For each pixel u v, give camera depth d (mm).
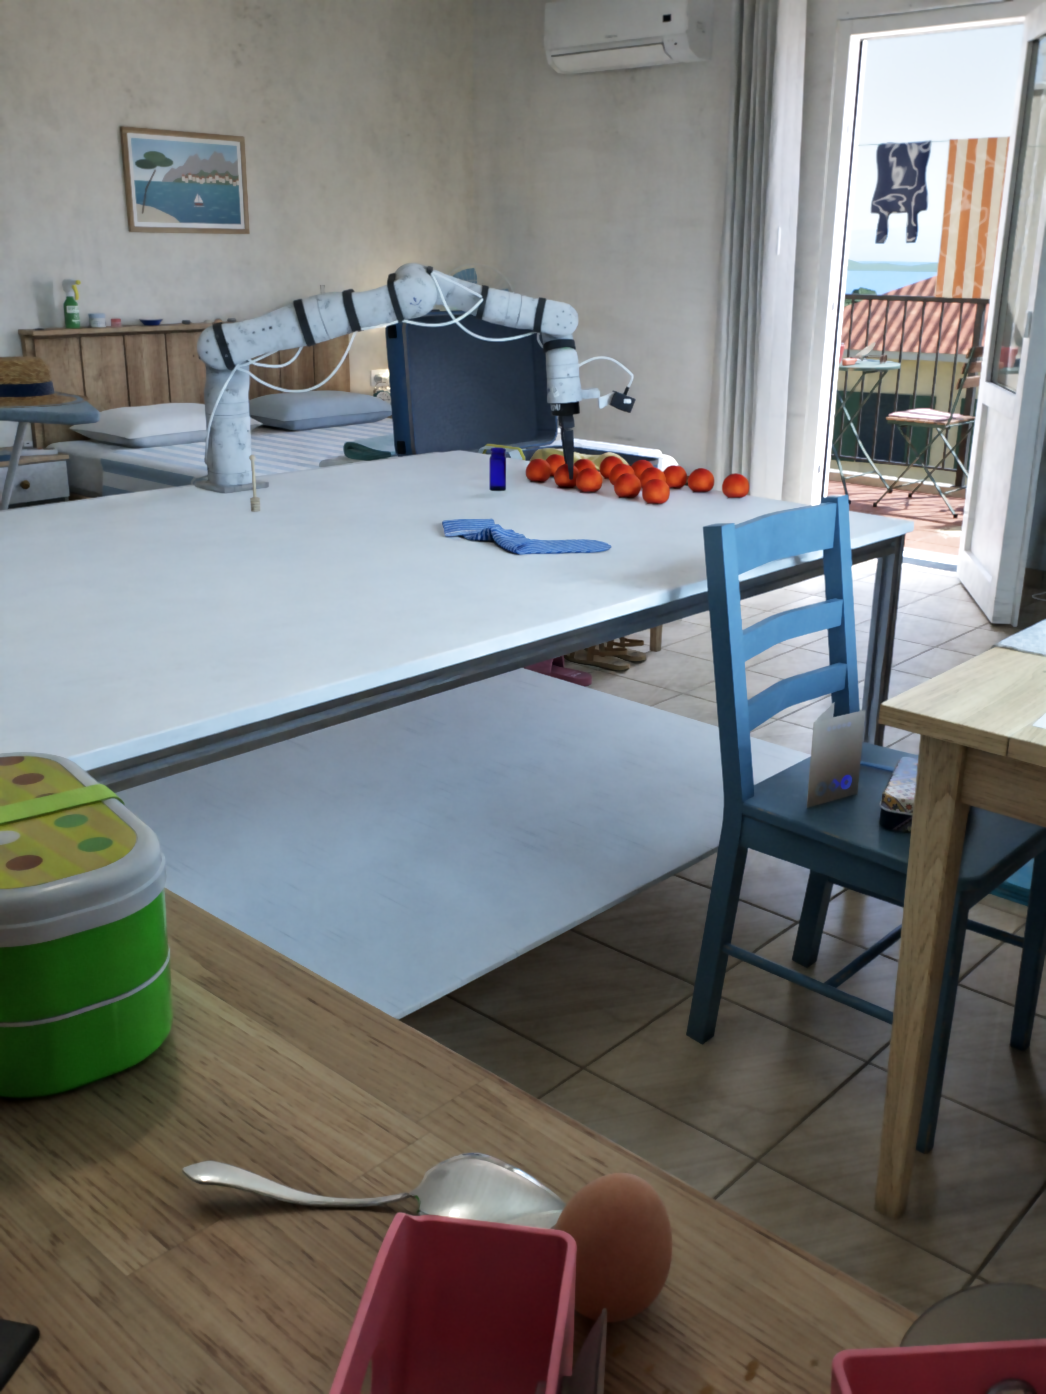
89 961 568
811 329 5606
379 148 6204
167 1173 534
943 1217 1796
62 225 5148
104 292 5343
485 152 6594
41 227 5087
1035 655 1752
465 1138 556
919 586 5213
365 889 2205
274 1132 559
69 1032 571
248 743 1493
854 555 2430
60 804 631
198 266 5635
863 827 1917
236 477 2771
